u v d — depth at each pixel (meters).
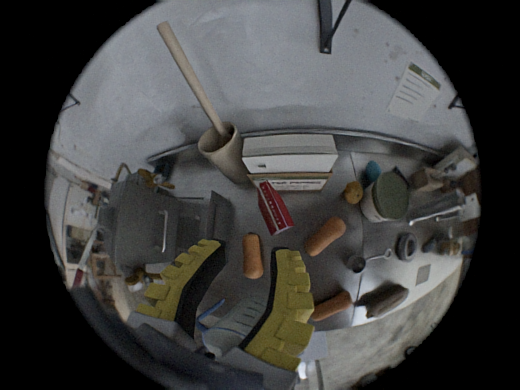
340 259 0.295
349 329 0.636
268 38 0.123
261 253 0.350
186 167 0.528
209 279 0.064
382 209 0.212
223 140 0.331
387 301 0.163
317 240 0.290
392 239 0.263
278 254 0.077
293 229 0.354
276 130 0.369
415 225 0.241
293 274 0.056
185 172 0.519
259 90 0.255
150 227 0.210
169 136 0.405
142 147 0.442
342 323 0.211
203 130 0.397
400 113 0.190
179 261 0.057
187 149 0.447
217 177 0.466
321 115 0.310
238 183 0.438
